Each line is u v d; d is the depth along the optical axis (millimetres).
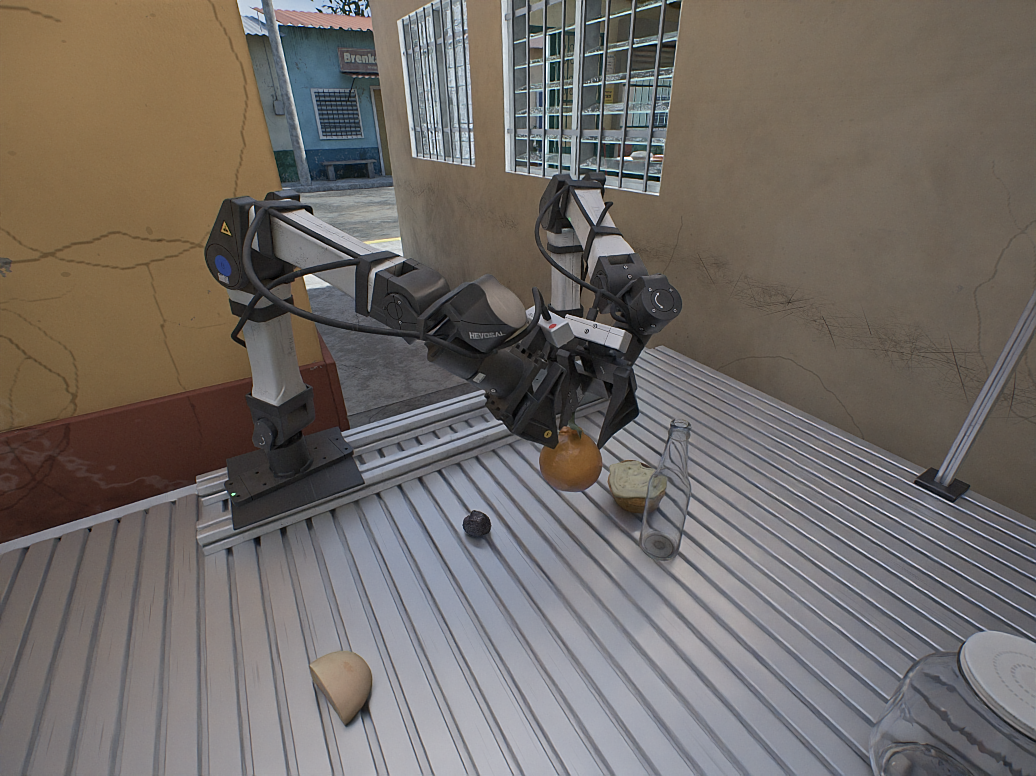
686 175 1637
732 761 492
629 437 976
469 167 3044
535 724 525
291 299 665
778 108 1320
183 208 796
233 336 652
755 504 814
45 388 802
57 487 853
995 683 362
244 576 686
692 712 532
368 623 620
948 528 752
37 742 515
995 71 946
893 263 1178
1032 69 904
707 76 1478
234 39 742
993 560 697
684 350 1851
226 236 562
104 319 804
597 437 977
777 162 1360
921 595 647
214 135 778
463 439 908
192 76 735
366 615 630
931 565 690
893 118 1105
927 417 1199
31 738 510
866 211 1200
